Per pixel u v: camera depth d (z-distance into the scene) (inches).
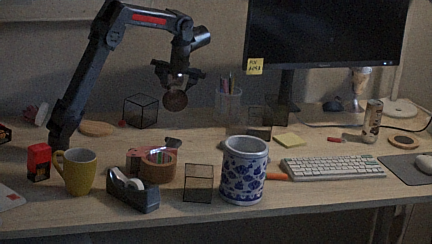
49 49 120.89
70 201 103.86
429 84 142.59
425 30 138.56
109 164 112.46
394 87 136.40
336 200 110.34
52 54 121.29
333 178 114.58
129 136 119.67
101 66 110.64
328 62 122.90
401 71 135.55
